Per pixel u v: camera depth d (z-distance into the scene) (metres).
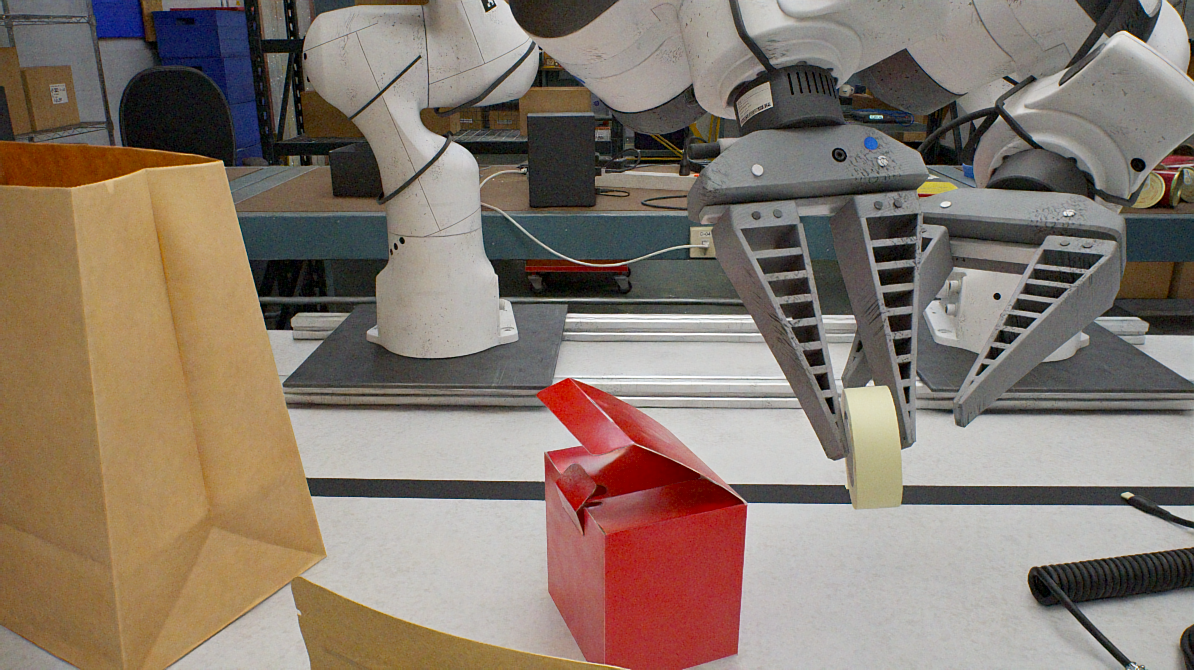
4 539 0.560
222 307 0.561
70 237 0.459
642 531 0.509
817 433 0.400
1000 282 0.981
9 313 0.491
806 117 0.411
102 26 4.817
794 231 0.408
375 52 0.890
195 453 0.567
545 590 0.640
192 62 5.349
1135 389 0.904
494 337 1.036
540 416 0.934
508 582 0.649
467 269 0.997
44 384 0.494
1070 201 0.446
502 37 0.919
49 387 0.493
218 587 0.591
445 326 0.996
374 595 0.634
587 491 0.533
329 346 1.040
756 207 0.403
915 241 0.414
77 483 0.505
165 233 0.530
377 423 0.918
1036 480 0.792
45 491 0.520
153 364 0.522
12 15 3.421
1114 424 0.905
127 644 0.527
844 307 4.215
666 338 1.155
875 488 0.367
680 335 1.153
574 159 1.929
